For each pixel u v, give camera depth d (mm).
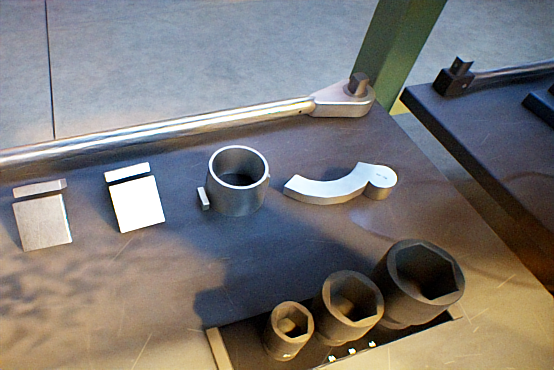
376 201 458
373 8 1164
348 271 325
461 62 549
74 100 885
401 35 521
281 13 1141
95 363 344
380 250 416
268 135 527
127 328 363
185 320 369
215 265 405
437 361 346
